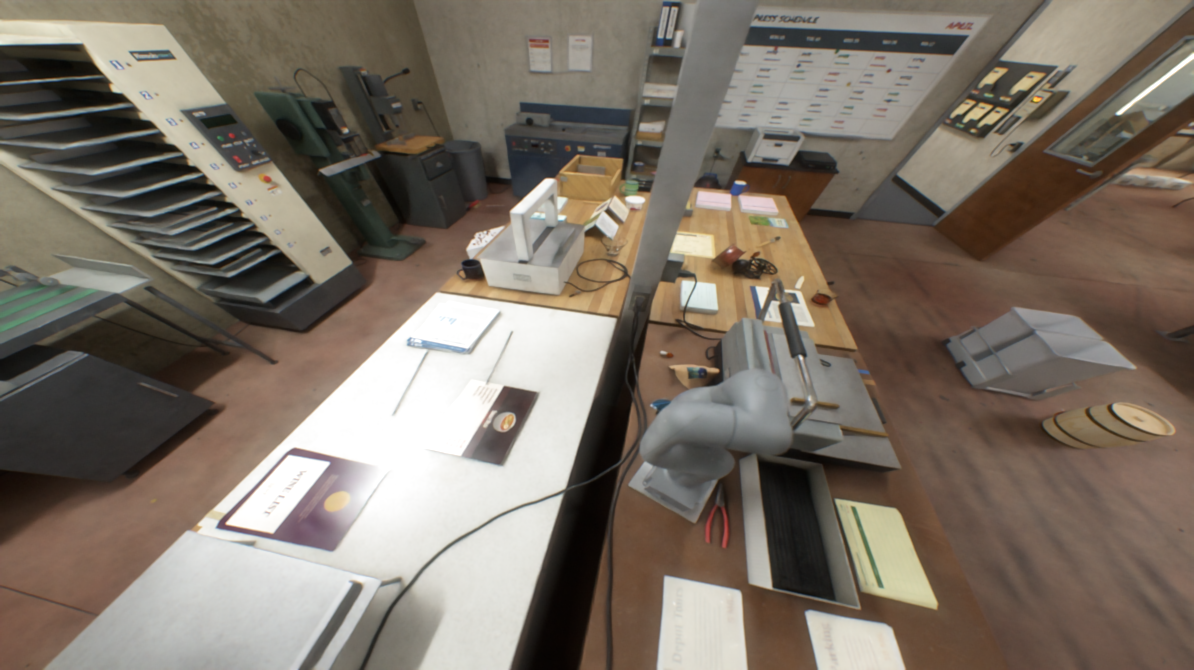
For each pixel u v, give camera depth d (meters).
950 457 1.765
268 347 2.186
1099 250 3.626
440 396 0.983
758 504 0.717
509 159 3.624
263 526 0.717
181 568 0.554
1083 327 1.953
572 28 3.004
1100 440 1.707
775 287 0.830
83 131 1.374
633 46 3.031
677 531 0.739
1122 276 3.228
